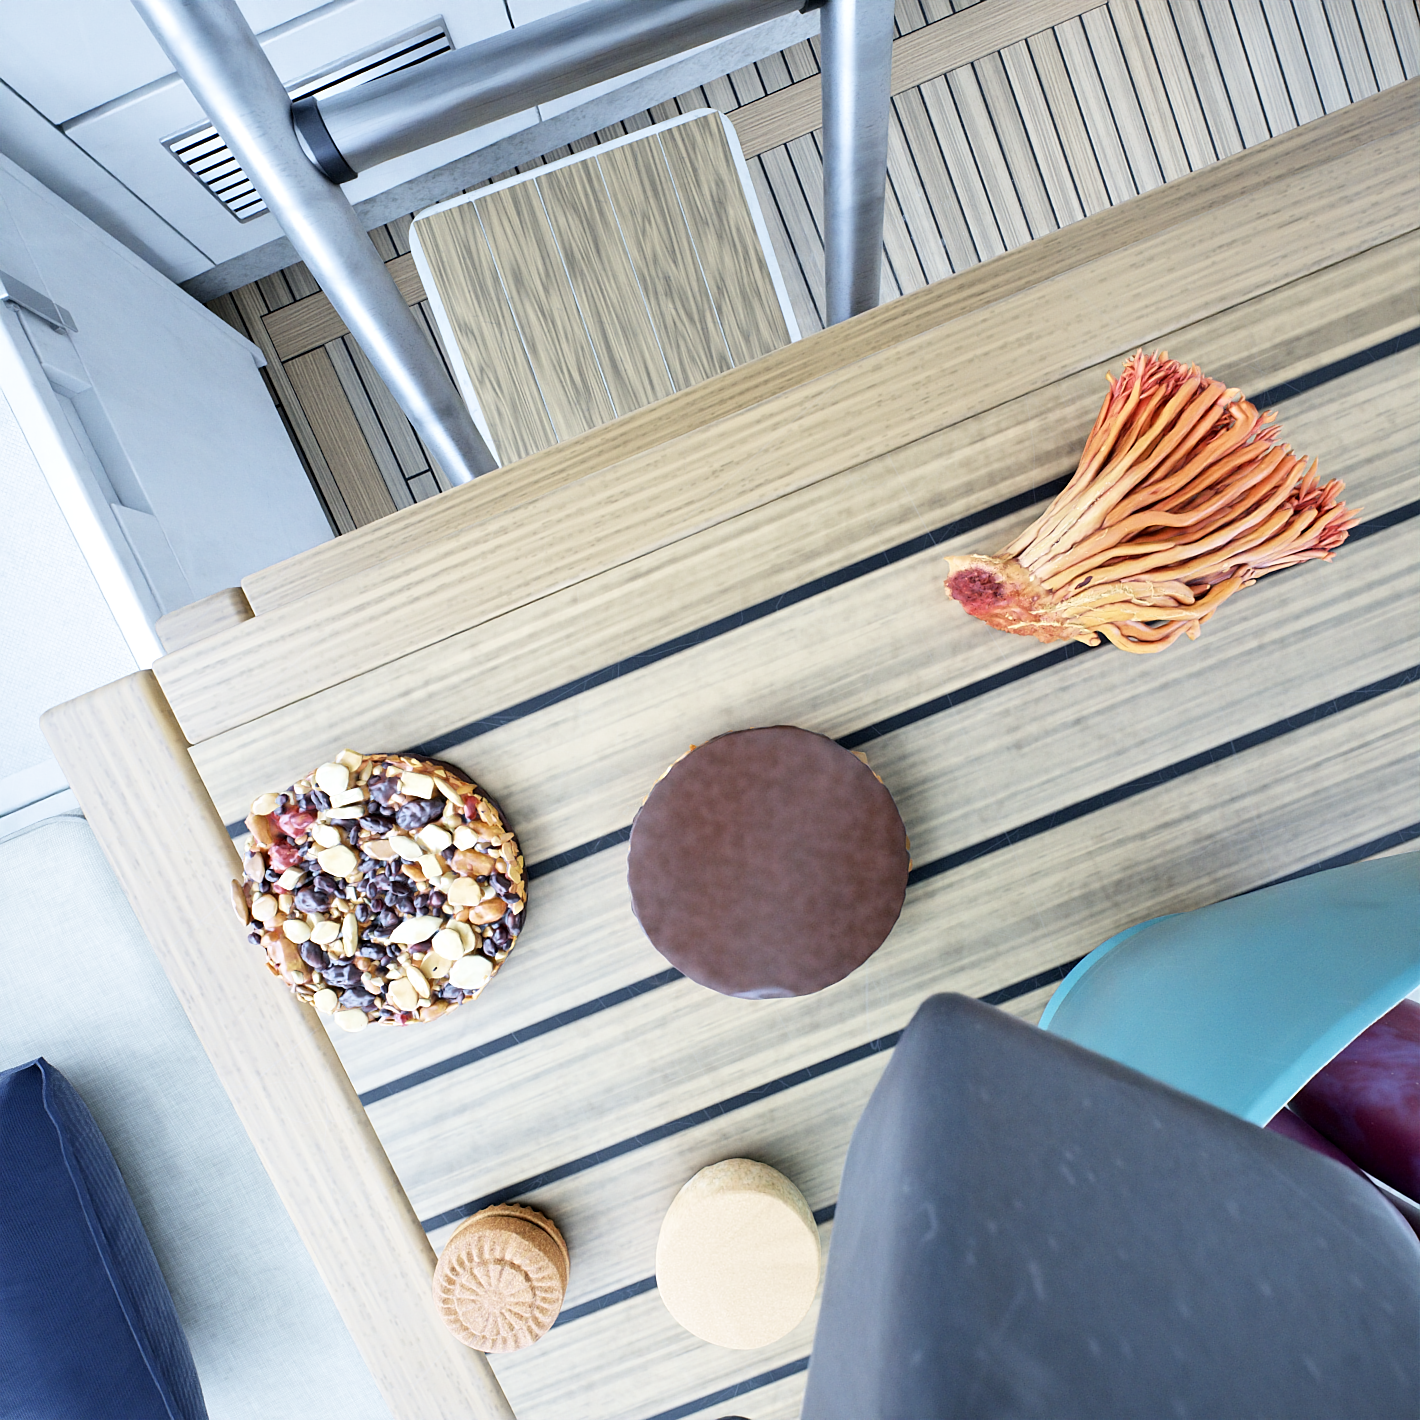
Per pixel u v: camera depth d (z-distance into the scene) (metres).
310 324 0.850
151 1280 0.371
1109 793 0.164
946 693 0.161
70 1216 0.338
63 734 0.159
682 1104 0.170
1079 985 0.150
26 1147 0.328
